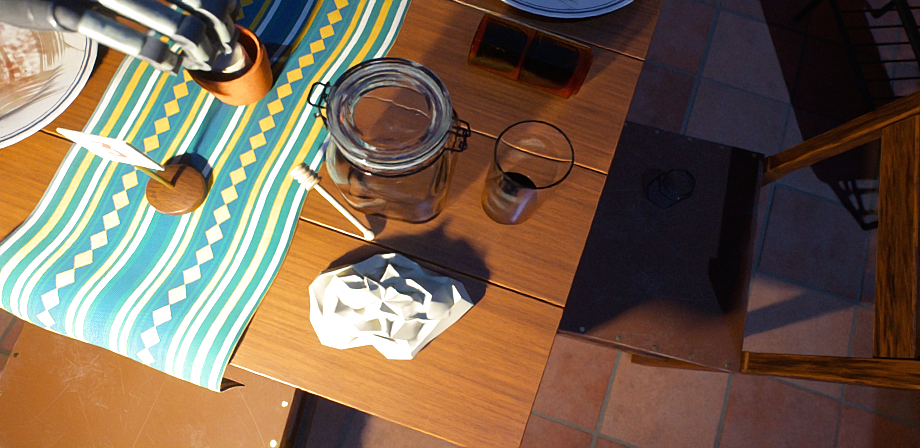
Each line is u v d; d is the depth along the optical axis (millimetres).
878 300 623
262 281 507
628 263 839
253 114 558
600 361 1235
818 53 1526
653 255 845
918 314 577
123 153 418
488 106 578
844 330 1289
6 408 727
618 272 834
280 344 492
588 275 829
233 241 517
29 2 254
